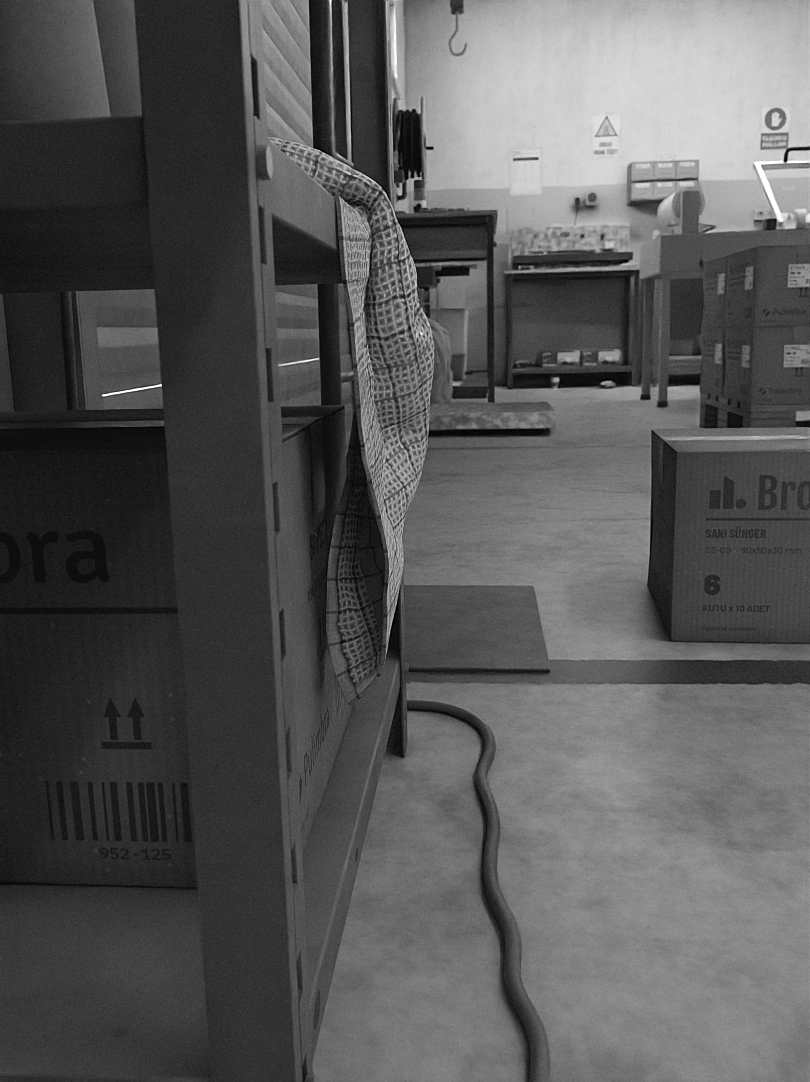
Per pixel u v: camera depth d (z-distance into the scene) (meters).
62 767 0.566
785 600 1.299
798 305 3.244
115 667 0.551
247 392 0.363
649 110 7.085
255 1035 0.417
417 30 7.105
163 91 0.344
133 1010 0.472
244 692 0.386
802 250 3.208
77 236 0.454
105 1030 0.459
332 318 1.176
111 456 0.527
